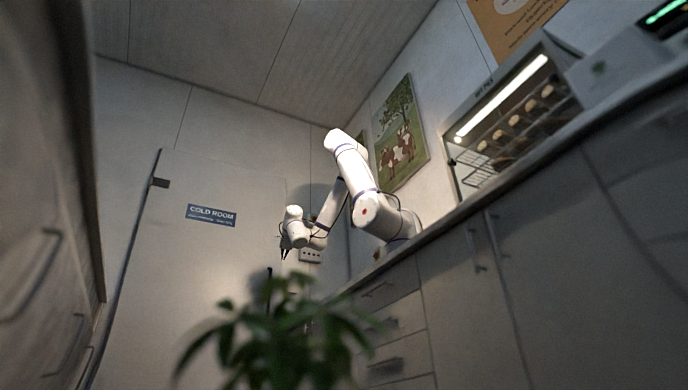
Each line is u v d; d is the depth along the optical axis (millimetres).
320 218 2114
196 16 2712
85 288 1504
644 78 764
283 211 2866
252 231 2651
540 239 929
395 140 2708
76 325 1387
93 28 2750
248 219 2688
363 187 1726
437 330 1187
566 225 871
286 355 607
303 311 620
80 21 661
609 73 854
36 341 988
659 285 696
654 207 724
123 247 2260
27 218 679
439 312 1199
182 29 2795
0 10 546
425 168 2344
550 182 940
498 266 1034
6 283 698
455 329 1118
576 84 920
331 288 2783
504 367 928
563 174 910
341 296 664
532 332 883
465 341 1070
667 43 1283
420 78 2655
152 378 1898
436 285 1243
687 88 747
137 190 2500
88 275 1505
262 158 3154
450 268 1202
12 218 629
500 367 939
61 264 967
